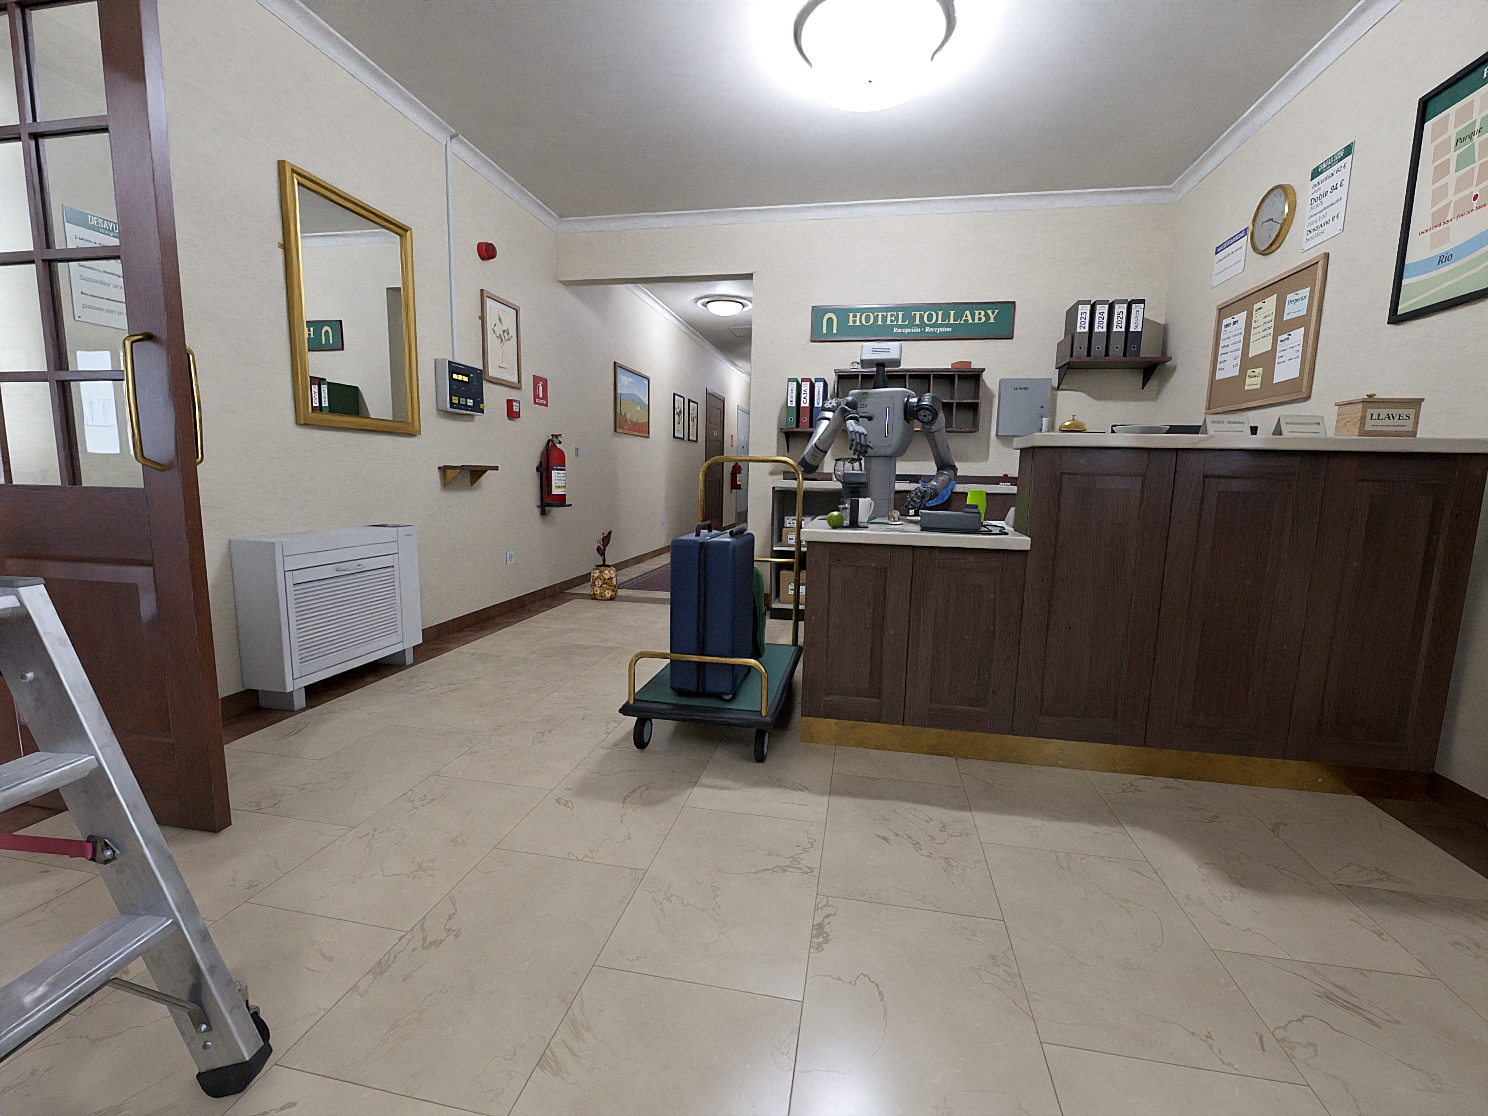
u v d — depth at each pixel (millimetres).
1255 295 2932
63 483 1526
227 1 2194
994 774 2020
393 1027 1055
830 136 3296
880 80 2543
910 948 1263
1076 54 2606
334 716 2363
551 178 3841
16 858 1470
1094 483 1938
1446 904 1421
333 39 2582
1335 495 1817
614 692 2694
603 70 2788
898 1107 940
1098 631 1989
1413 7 2110
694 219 4325
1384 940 1304
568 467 4897
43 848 889
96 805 876
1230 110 2964
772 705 2084
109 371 1461
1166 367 3837
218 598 2277
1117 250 3888
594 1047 1029
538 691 2685
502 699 2581
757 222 4263
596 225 4459
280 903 1347
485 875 1460
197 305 2155
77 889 1370
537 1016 1085
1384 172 2213
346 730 2241
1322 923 1354
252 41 2291
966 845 1624
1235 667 1928
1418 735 1856
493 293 3830
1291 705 1911
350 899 1366
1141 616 1958
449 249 3405
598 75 2825
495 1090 952
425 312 3259
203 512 2210
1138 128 3141
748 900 1396
